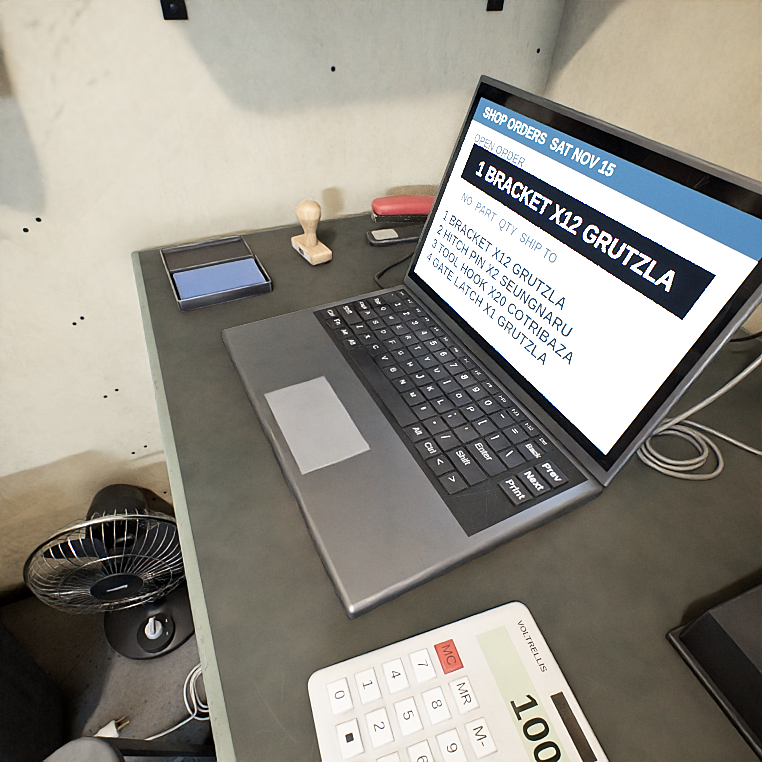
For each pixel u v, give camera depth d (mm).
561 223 412
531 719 278
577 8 702
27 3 501
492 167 472
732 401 496
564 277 413
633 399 369
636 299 363
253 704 295
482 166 483
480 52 715
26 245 639
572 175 402
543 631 330
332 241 709
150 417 896
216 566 356
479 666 297
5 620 1038
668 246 342
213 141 649
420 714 281
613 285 377
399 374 482
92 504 896
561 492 390
